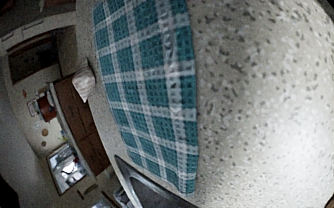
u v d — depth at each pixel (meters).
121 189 1.324
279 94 0.056
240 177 0.105
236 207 0.128
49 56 4.367
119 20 0.086
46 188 2.578
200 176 0.139
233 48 0.060
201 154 0.122
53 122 3.832
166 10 0.062
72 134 1.158
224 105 0.084
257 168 0.089
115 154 0.281
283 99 0.055
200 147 0.118
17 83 1.949
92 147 1.420
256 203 0.106
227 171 0.112
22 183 1.292
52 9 0.578
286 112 0.057
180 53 0.077
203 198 0.159
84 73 0.147
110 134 0.238
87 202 2.580
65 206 2.343
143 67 0.103
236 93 0.075
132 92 0.128
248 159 0.092
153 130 0.139
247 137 0.084
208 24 0.059
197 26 0.064
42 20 0.584
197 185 0.152
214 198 0.145
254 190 0.101
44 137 3.609
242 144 0.090
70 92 0.976
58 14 0.721
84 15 0.111
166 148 0.141
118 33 0.096
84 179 3.148
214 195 0.142
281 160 0.072
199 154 0.123
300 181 0.064
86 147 1.343
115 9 0.079
